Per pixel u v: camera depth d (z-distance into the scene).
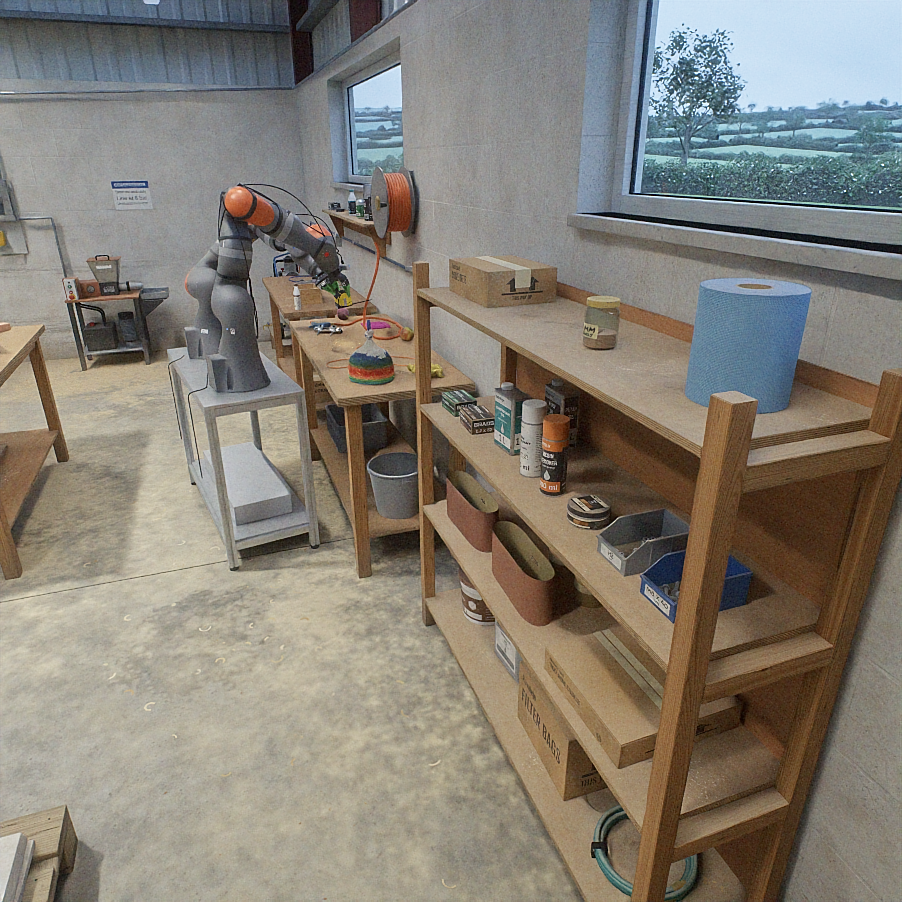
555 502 1.654
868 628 1.203
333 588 2.961
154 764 2.099
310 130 5.866
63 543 3.326
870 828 1.260
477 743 2.167
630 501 1.657
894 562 1.136
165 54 6.005
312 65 6.360
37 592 2.947
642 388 1.205
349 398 2.653
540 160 2.089
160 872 1.779
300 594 2.921
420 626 2.715
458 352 3.054
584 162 1.887
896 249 1.112
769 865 1.432
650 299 1.665
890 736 1.191
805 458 0.977
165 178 6.198
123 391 5.543
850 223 1.249
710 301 1.064
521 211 2.261
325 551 3.243
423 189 3.196
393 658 2.541
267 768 2.082
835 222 1.278
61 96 5.711
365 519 2.921
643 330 1.617
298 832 1.883
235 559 3.069
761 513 1.370
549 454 1.636
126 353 6.649
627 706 1.472
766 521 1.360
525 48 2.079
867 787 1.254
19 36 5.620
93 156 5.947
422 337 2.237
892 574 1.142
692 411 1.093
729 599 1.247
